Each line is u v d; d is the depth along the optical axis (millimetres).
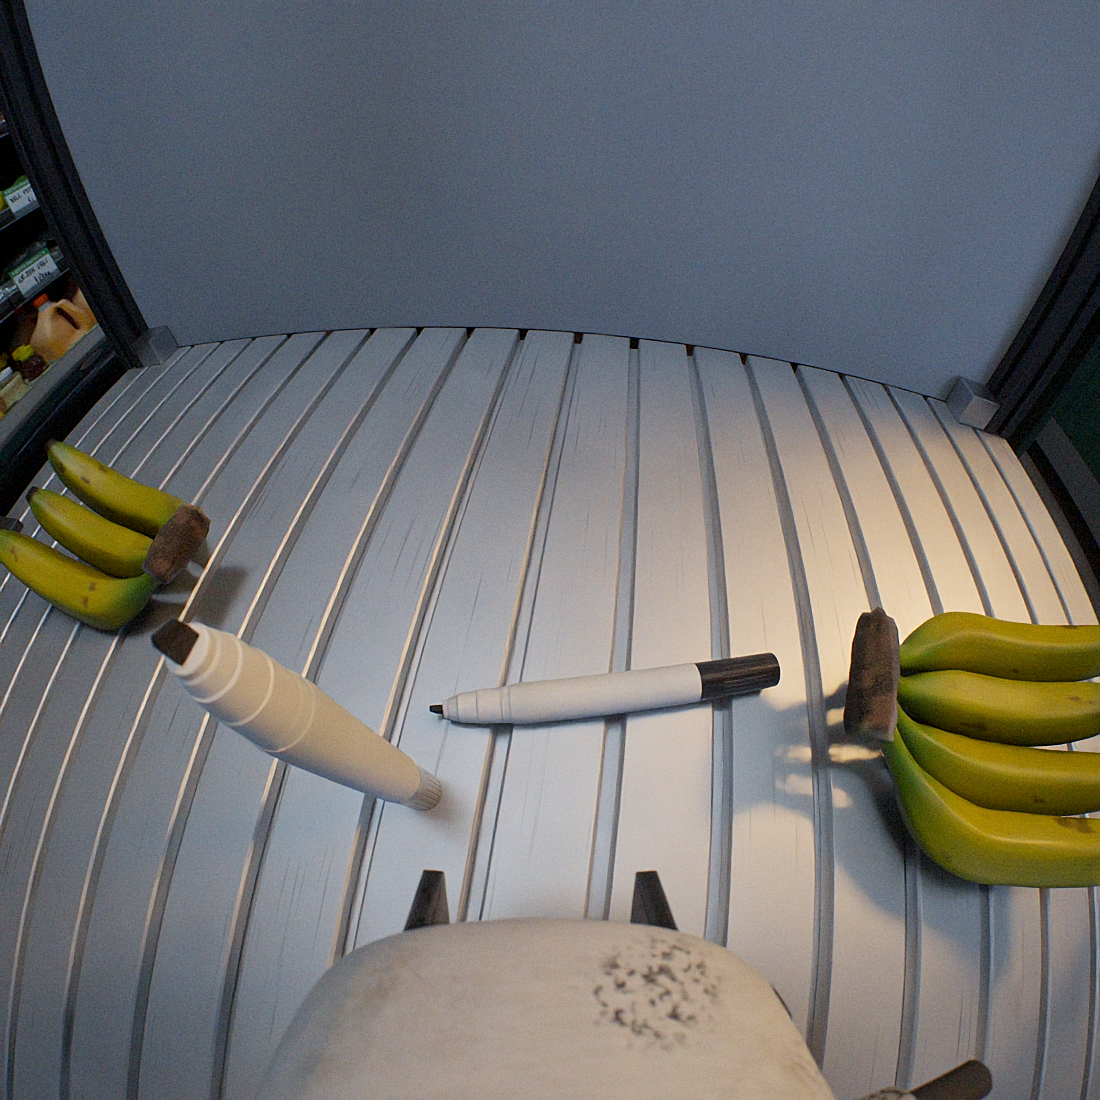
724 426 342
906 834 185
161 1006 118
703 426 353
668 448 325
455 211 328
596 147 275
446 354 395
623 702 207
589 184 301
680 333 403
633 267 357
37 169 197
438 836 185
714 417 348
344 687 223
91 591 209
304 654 233
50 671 211
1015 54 122
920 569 280
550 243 347
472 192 313
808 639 249
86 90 172
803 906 164
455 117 260
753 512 293
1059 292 246
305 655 232
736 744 210
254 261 362
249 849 173
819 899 174
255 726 74
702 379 378
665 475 310
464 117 260
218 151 263
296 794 191
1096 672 163
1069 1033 89
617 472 310
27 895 129
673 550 275
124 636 237
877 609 182
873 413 367
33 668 210
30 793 164
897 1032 121
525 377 372
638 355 402
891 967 141
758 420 367
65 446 234
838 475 323
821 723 217
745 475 312
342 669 229
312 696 91
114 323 370
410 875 174
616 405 352
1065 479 1286
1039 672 184
